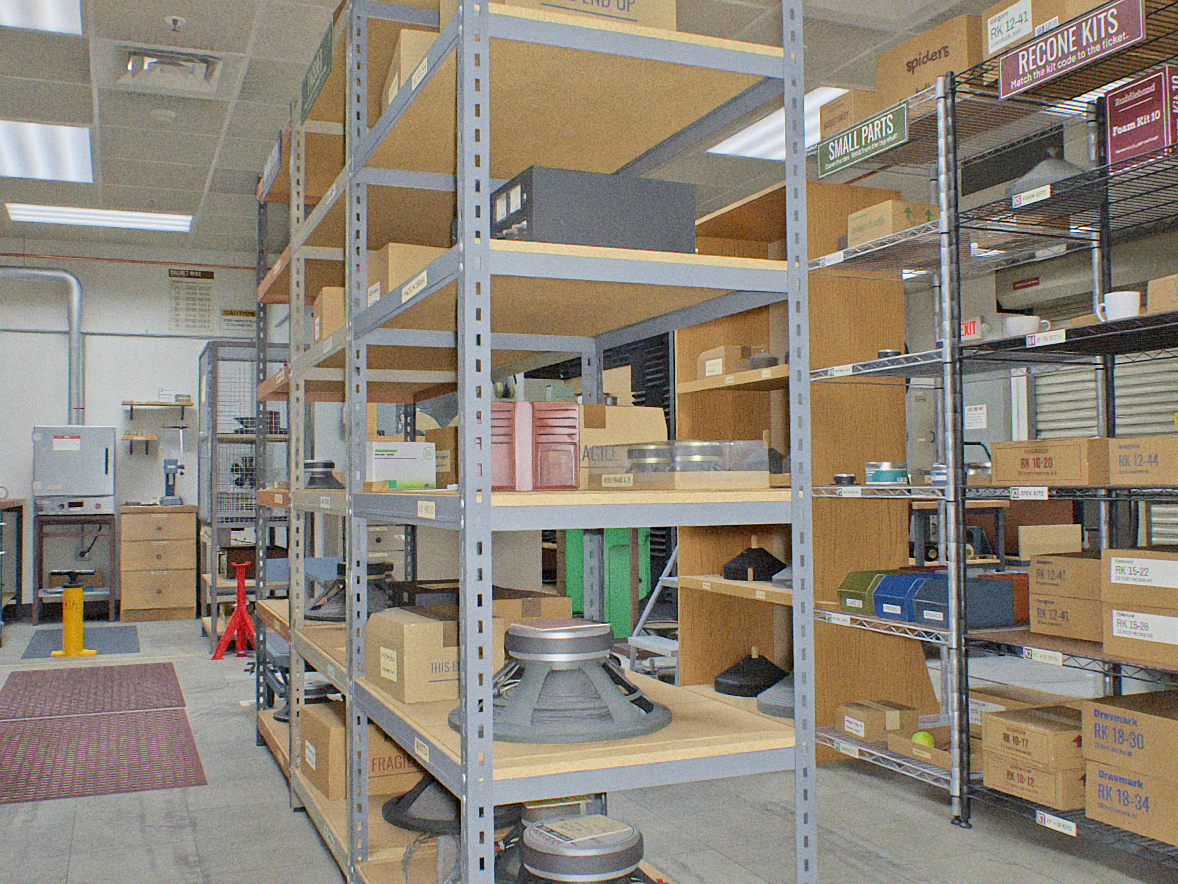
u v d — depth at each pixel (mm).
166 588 7994
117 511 8534
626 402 8707
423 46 2271
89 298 8519
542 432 1940
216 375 6528
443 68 1964
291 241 3379
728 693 4425
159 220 7830
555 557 9798
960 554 3116
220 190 7086
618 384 8847
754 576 4380
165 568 7997
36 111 5528
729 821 3178
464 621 1689
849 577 3707
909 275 10240
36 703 4961
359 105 2569
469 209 1704
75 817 3251
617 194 1888
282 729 3843
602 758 1753
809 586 1901
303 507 3156
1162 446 2522
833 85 5276
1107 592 2697
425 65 1931
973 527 6407
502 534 6621
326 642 3034
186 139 6022
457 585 3202
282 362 7454
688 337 4699
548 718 1890
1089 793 2753
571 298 2179
